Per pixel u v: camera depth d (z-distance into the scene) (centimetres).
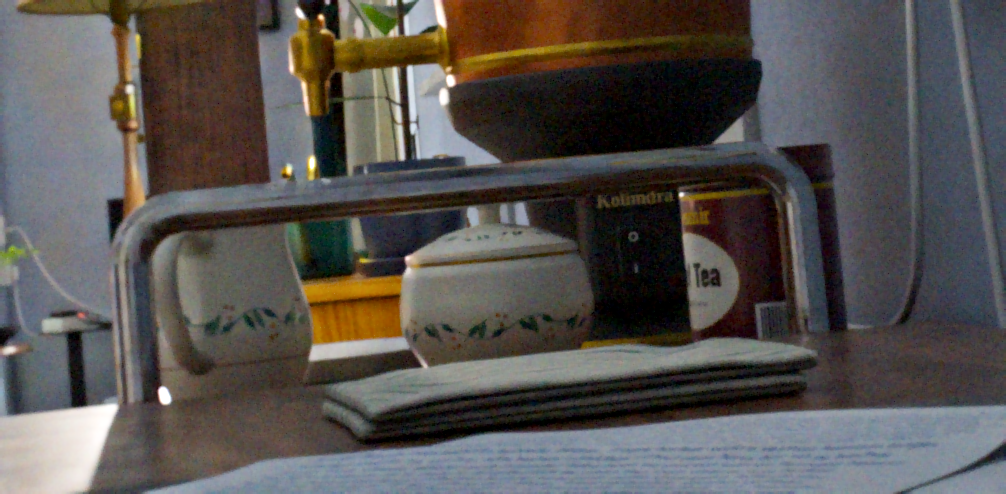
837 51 145.6
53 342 742.3
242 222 98.5
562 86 127.1
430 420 68.3
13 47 747.5
